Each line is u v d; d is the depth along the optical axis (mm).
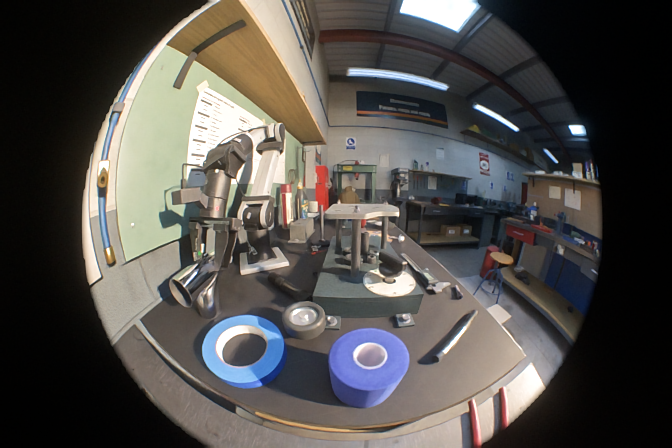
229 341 157
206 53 123
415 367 135
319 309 204
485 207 2762
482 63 1027
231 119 377
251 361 136
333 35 1219
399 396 98
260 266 386
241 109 411
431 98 2645
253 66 274
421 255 489
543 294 612
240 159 273
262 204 426
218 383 82
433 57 1537
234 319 187
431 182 3089
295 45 698
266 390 99
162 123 133
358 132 2965
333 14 827
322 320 186
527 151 2386
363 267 331
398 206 2998
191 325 154
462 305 232
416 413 69
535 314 612
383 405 89
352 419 75
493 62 799
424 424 271
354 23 1043
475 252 2545
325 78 2198
